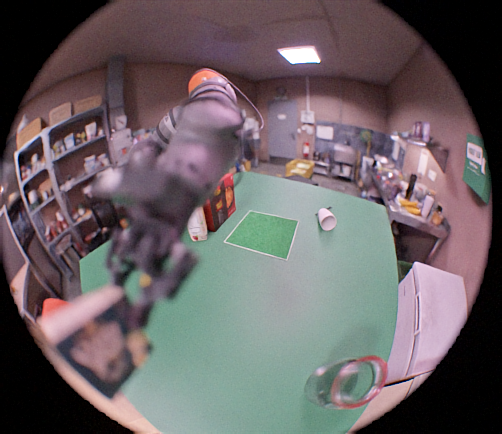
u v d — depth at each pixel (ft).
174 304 1.303
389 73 3.713
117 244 0.497
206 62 7.011
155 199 0.322
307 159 13.885
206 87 1.115
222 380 0.671
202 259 1.869
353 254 1.713
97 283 1.321
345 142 10.882
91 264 1.584
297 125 12.809
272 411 0.379
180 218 0.538
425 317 0.508
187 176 0.587
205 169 0.641
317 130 11.893
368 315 0.961
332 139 11.491
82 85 2.435
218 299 1.387
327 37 3.133
